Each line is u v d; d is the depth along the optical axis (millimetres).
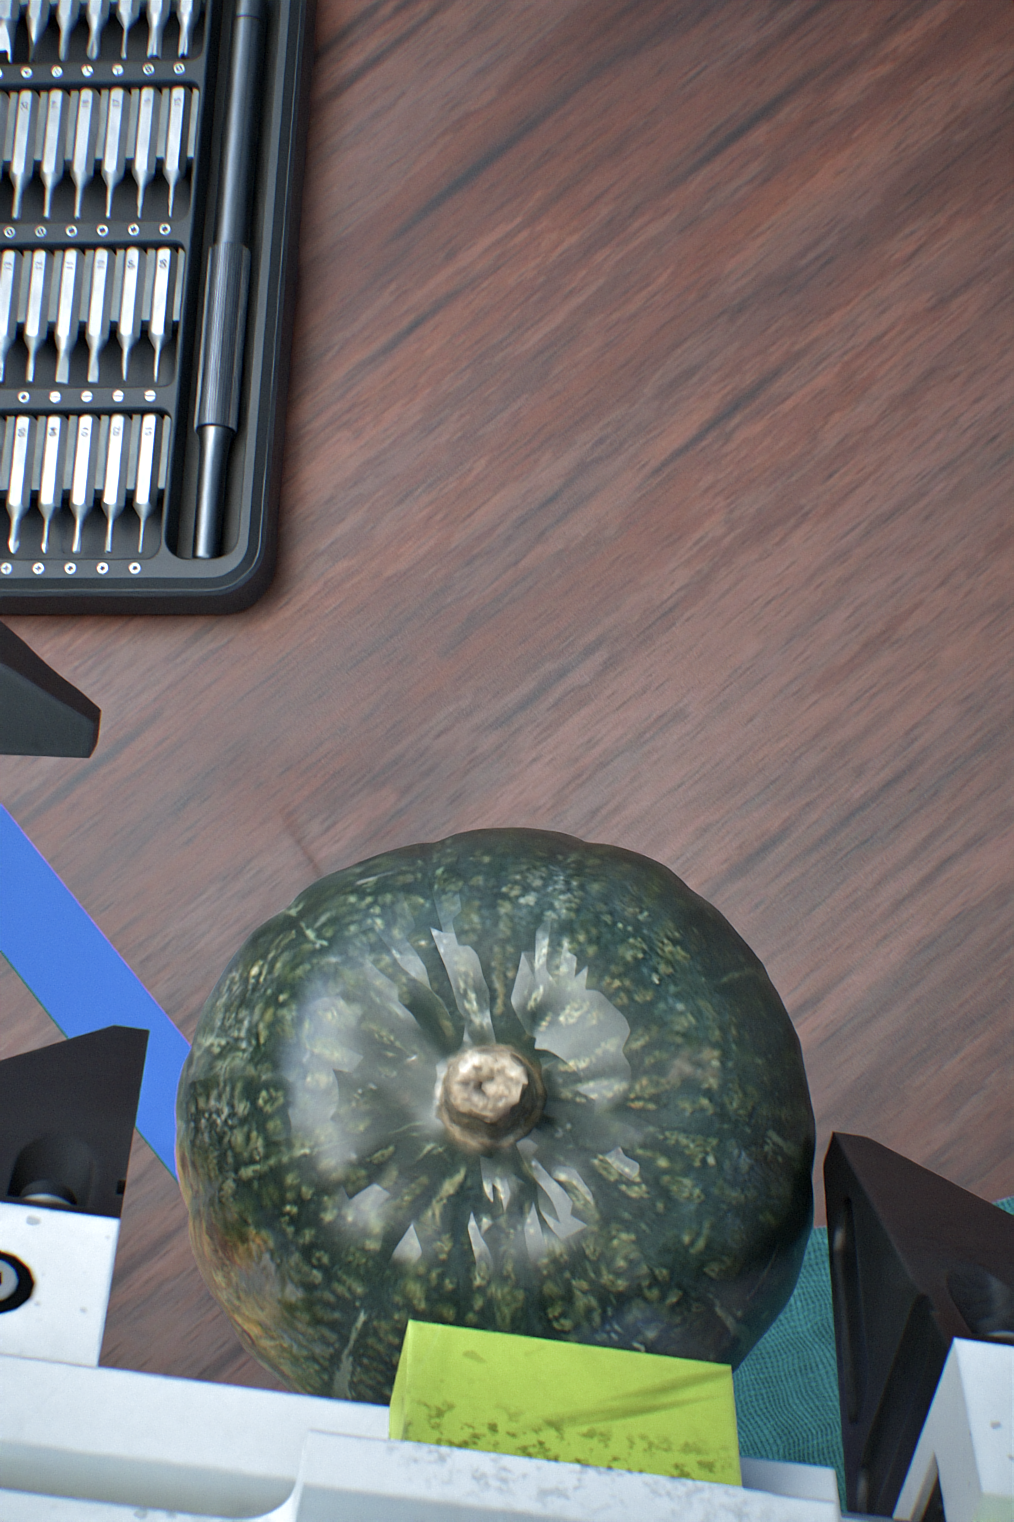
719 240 614
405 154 629
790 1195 344
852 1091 560
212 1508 264
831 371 602
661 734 585
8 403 609
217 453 602
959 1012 561
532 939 342
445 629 597
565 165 623
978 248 606
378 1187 335
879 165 614
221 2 638
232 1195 342
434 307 618
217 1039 351
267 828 590
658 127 623
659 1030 338
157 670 603
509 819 584
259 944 355
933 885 569
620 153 623
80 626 608
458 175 626
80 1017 583
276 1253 339
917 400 598
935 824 572
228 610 601
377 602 601
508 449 607
